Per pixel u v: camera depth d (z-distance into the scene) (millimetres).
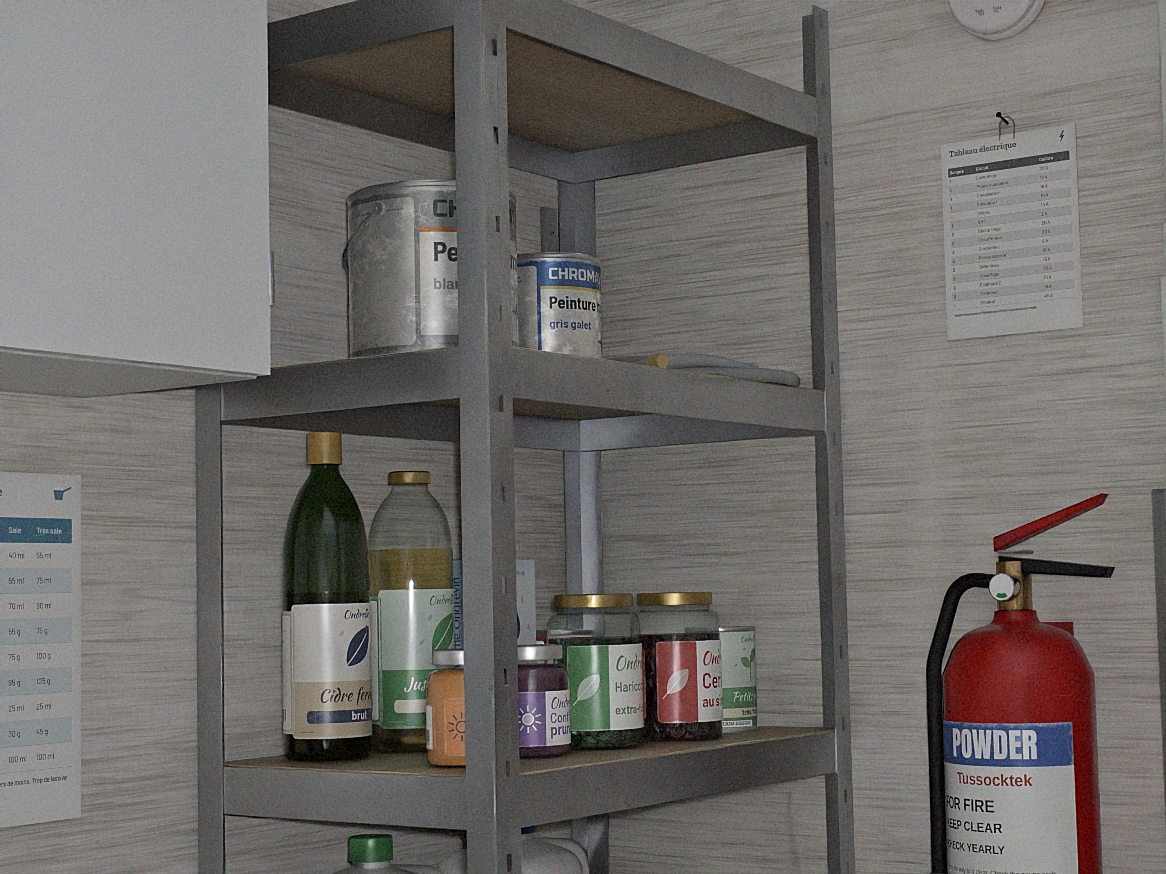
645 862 2303
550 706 1817
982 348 2090
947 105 2128
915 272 2140
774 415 2045
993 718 1881
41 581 1709
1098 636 2001
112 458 1788
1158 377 1979
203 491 1853
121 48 1522
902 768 2119
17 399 1707
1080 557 2016
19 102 1440
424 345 1776
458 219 1690
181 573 1846
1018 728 1871
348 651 1836
